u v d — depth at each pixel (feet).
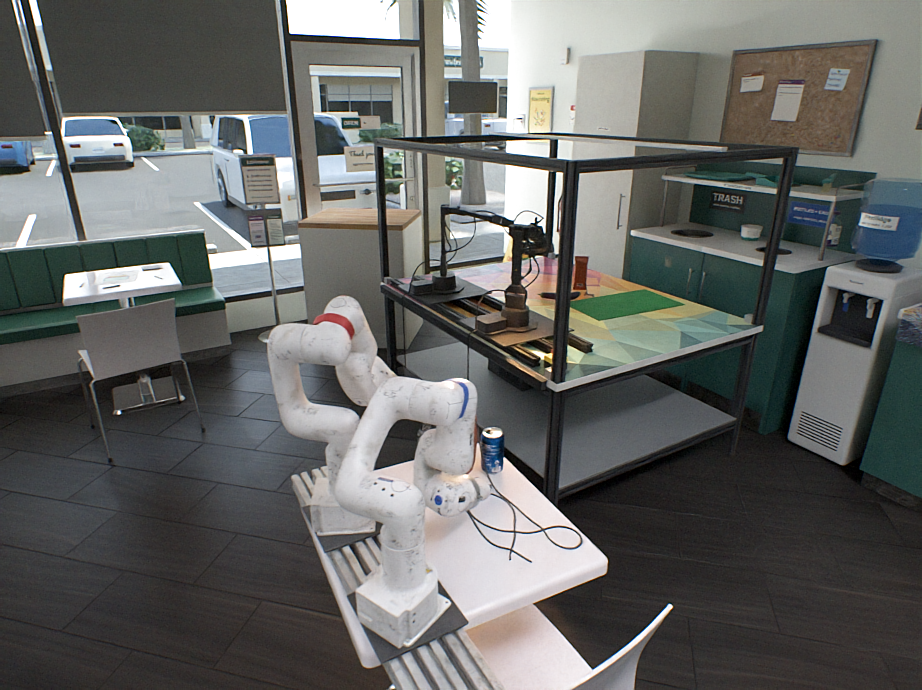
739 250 10.771
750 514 8.827
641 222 13.079
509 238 19.506
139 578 7.669
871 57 9.678
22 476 9.770
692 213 13.192
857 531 8.473
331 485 4.434
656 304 10.313
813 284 10.104
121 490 9.411
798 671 6.396
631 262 12.780
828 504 9.042
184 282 14.468
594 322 9.507
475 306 9.899
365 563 4.231
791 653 6.605
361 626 3.858
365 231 13.771
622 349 8.470
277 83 14.415
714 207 12.680
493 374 11.548
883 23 9.507
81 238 13.447
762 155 8.069
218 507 9.010
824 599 7.319
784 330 10.119
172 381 12.870
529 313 8.915
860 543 8.243
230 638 6.808
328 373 13.451
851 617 7.063
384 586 3.630
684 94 12.506
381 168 10.839
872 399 9.597
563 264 6.871
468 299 10.629
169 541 8.315
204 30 13.320
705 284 11.278
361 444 3.646
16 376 12.268
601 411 10.159
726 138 12.166
